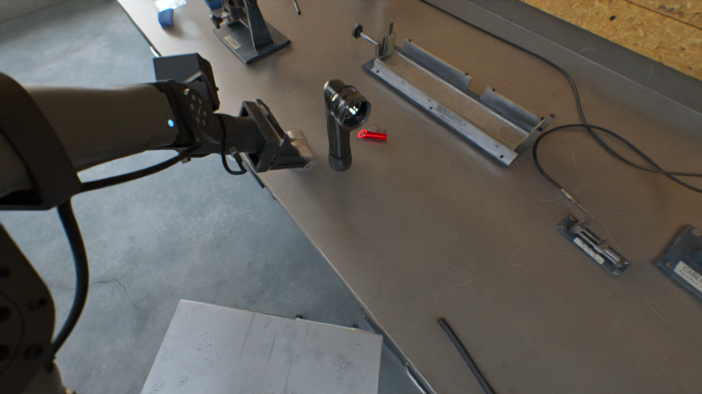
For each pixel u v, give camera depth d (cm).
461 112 56.3
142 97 20.9
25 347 9.7
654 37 55.2
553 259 43.2
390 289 41.5
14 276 9.7
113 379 111.1
